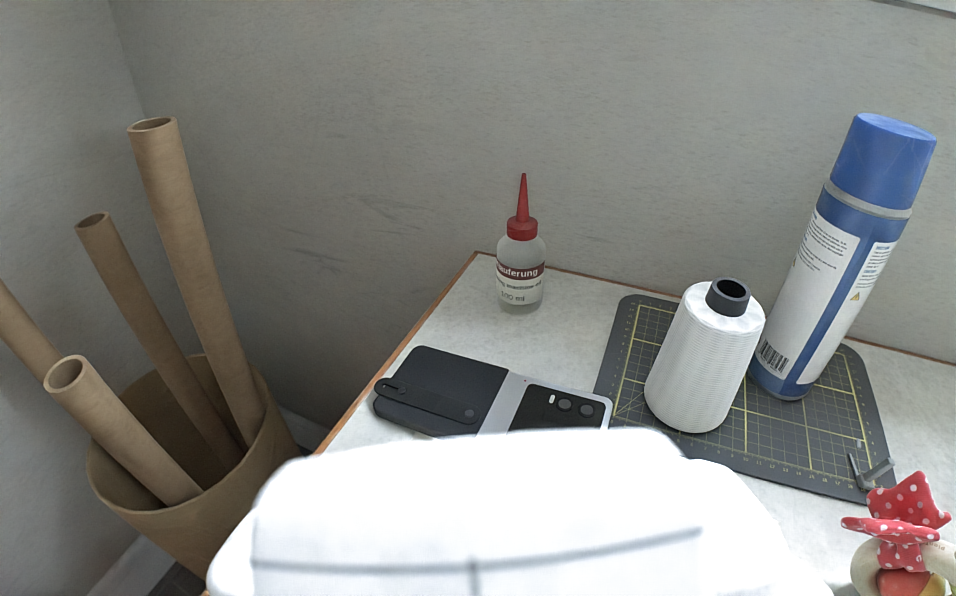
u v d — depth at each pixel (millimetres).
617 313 408
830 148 300
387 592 50
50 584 629
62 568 652
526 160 435
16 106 485
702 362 259
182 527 531
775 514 244
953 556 144
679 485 52
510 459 58
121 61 608
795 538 229
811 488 251
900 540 162
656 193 394
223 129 603
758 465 271
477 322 414
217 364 530
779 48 280
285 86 510
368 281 652
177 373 635
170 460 493
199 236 437
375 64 442
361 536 52
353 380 847
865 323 359
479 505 53
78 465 676
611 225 434
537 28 355
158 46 563
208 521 547
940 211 277
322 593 51
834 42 259
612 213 426
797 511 243
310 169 573
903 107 256
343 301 709
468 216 506
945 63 225
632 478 53
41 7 472
